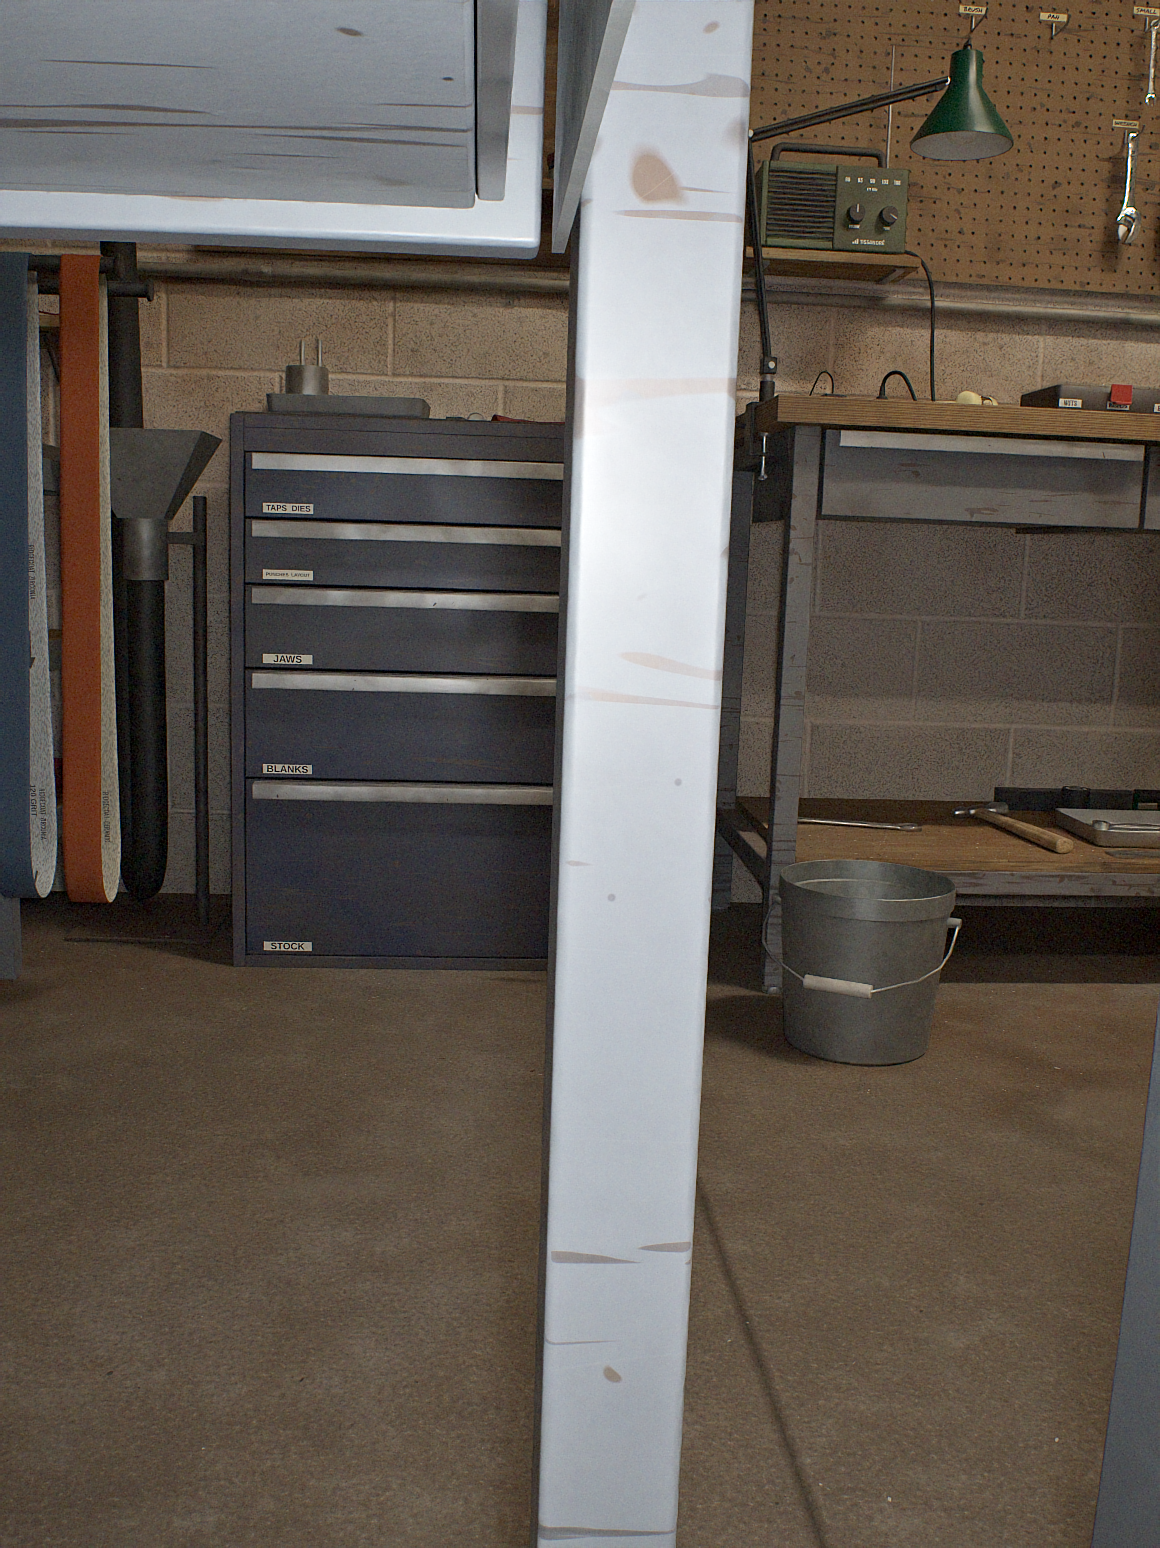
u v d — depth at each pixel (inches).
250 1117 62.71
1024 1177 59.12
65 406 69.69
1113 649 104.81
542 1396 13.97
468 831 84.79
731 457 12.52
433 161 11.23
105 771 75.55
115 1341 44.46
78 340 69.28
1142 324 99.90
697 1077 13.45
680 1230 13.68
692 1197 13.66
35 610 73.62
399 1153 59.56
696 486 12.50
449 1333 45.79
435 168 11.44
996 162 97.33
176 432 84.78
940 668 104.08
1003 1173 59.46
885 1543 36.31
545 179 91.01
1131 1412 13.02
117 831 76.38
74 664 71.42
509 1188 56.63
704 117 11.98
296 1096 65.35
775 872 82.18
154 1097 64.53
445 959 86.00
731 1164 59.61
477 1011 78.54
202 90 9.58
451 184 11.93
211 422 97.28
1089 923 102.89
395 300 96.88
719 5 11.83
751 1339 46.04
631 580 12.60
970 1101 67.52
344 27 8.34
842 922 70.43
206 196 12.56
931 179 97.21
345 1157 58.95
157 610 89.23
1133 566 103.86
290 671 82.42
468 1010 78.66
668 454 12.44
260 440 80.10
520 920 85.94
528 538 81.15
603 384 12.29
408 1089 66.74
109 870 76.43
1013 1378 44.12
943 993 84.73
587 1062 13.32
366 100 9.72
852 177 92.03
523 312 97.63
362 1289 48.35
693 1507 37.57
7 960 80.67
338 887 84.76
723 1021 78.28
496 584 82.46
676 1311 13.83
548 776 84.59
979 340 100.26
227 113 10.09
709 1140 62.04
